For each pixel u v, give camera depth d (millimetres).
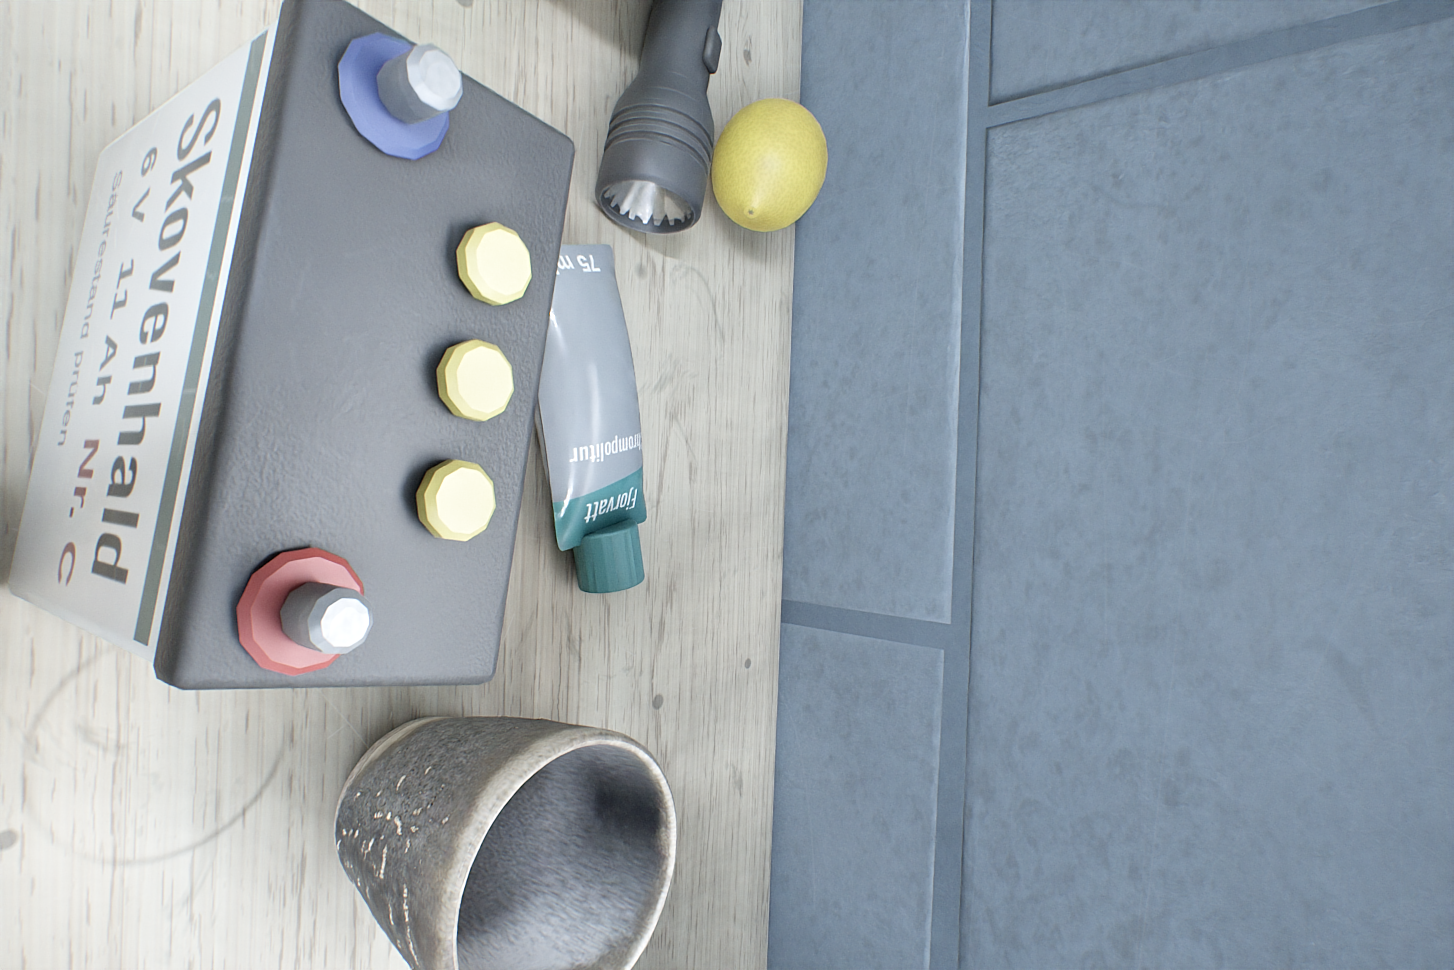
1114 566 363
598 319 321
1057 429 380
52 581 184
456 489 162
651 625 390
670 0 354
